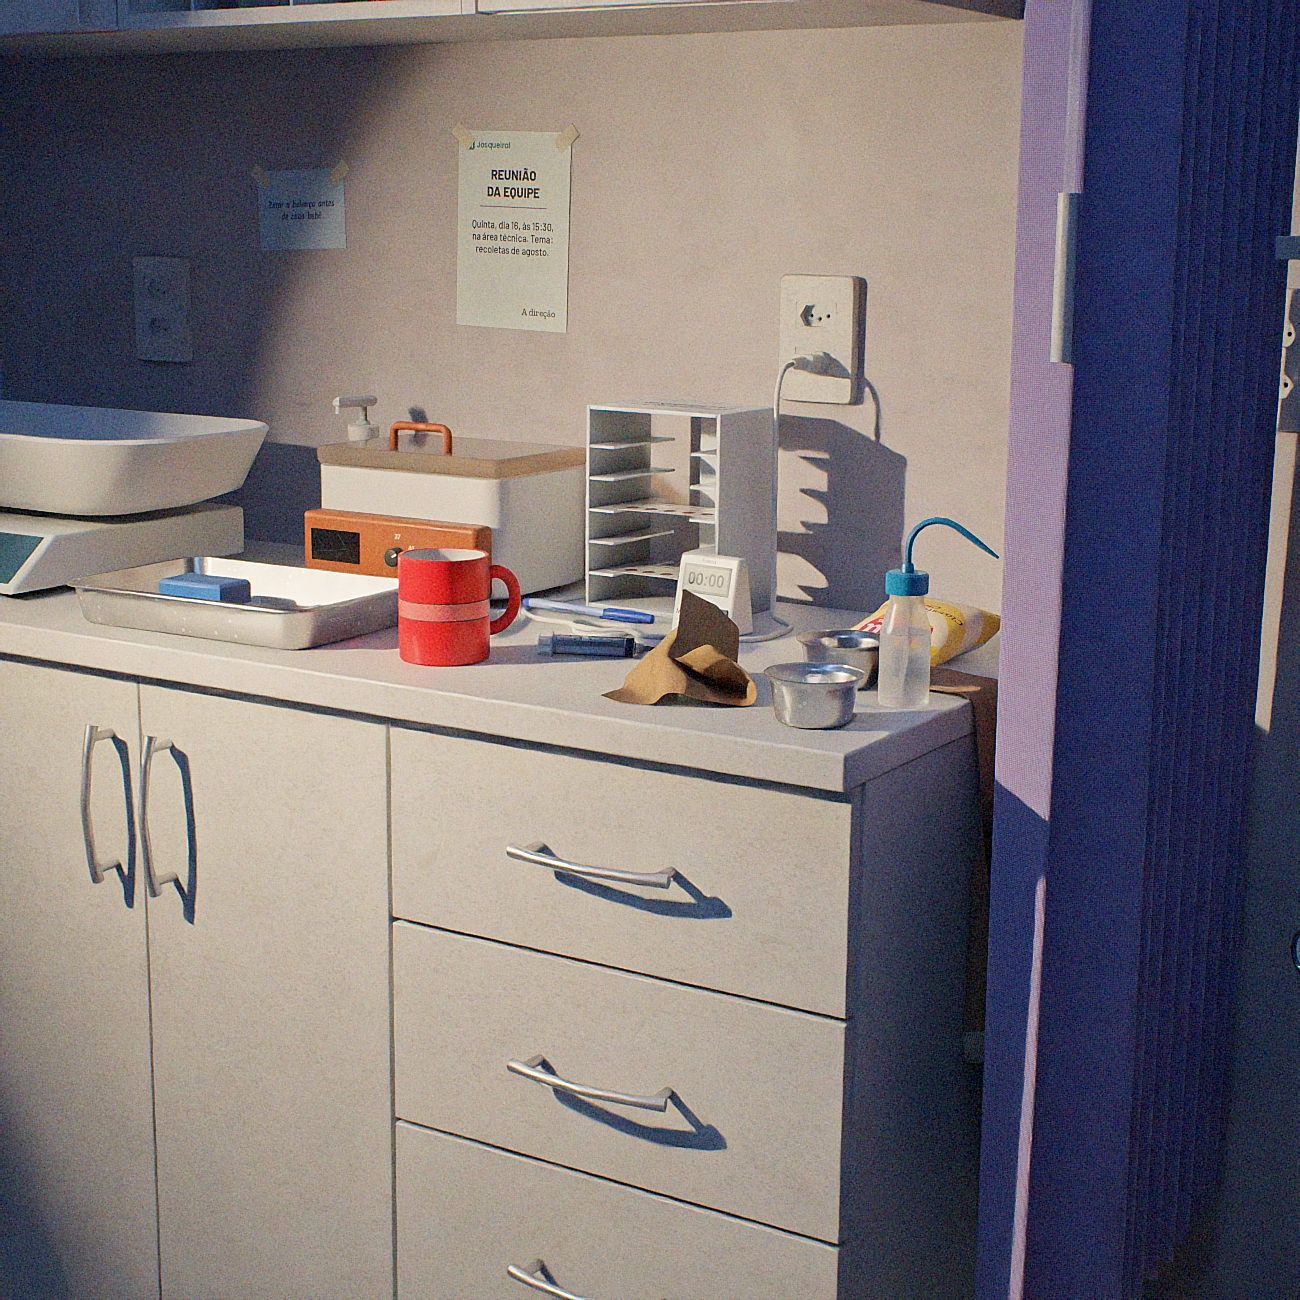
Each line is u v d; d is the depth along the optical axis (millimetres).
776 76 2178
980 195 2083
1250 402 1815
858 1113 1726
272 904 2001
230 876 2024
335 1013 1981
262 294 2585
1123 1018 1708
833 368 2183
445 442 2230
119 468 2234
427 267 2448
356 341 2520
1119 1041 1712
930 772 1768
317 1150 2021
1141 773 1669
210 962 2057
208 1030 2073
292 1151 2039
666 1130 1801
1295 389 1941
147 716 2049
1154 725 1696
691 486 2125
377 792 1911
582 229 2330
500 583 2201
